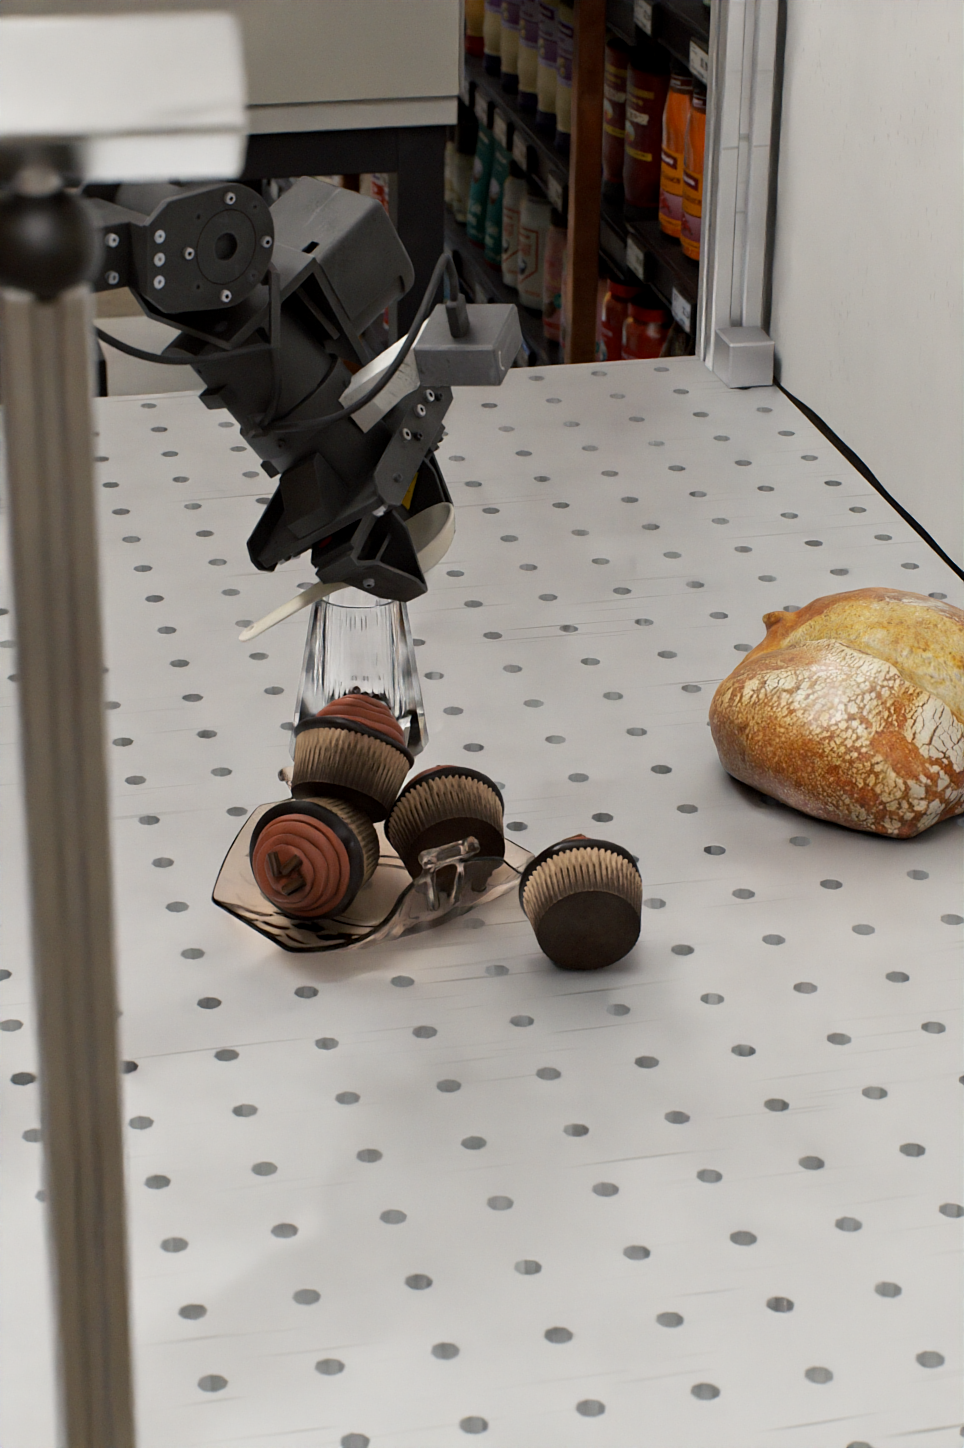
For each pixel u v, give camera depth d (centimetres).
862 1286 142.1
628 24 335.3
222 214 153.2
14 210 70.5
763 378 246.8
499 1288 141.6
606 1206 147.4
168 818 181.4
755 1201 148.0
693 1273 142.8
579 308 343.1
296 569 213.8
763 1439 132.4
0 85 69.0
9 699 195.2
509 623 206.3
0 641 202.8
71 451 73.0
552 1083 156.8
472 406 242.4
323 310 161.1
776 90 243.9
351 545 160.1
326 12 315.6
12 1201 147.2
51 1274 83.1
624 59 347.4
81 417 72.7
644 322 353.6
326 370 161.0
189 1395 134.6
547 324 387.5
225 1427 132.7
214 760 188.1
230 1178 149.1
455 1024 161.7
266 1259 143.4
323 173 324.1
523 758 188.8
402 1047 159.7
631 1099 155.6
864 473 276.3
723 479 229.5
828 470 231.4
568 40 367.5
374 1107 154.7
